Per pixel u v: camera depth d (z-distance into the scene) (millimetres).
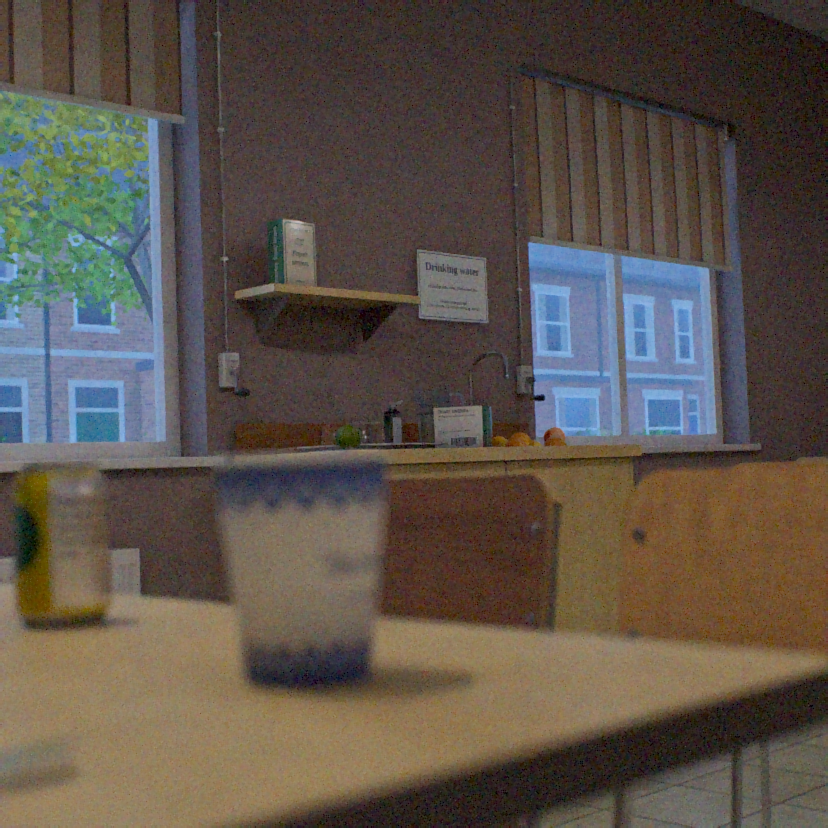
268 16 4087
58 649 774
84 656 740
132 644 787
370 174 4356
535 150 5011
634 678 597
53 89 3580
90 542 891
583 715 514
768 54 6219
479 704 547
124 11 3753
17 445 3566
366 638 616
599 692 565
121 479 3630
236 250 3951
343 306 4169
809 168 6432
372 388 4309
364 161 4340
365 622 614
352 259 4279
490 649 711
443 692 580
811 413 6309
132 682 639
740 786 2168
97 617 898
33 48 3543
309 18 4205
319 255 4180
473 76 4740
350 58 4321
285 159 4104
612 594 4305
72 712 561
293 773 433
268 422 4000
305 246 3938
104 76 3695
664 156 5617
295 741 485
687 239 5698
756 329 5999
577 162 5189
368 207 4341
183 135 3935
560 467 4154
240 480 600
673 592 1244
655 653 672
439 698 565
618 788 490
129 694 603
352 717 528
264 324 3924
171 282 3946
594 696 555
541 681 599
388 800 408
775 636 1171
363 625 613
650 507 1274
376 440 4252
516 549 1471
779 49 6295
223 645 768
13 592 1192
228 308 3919
